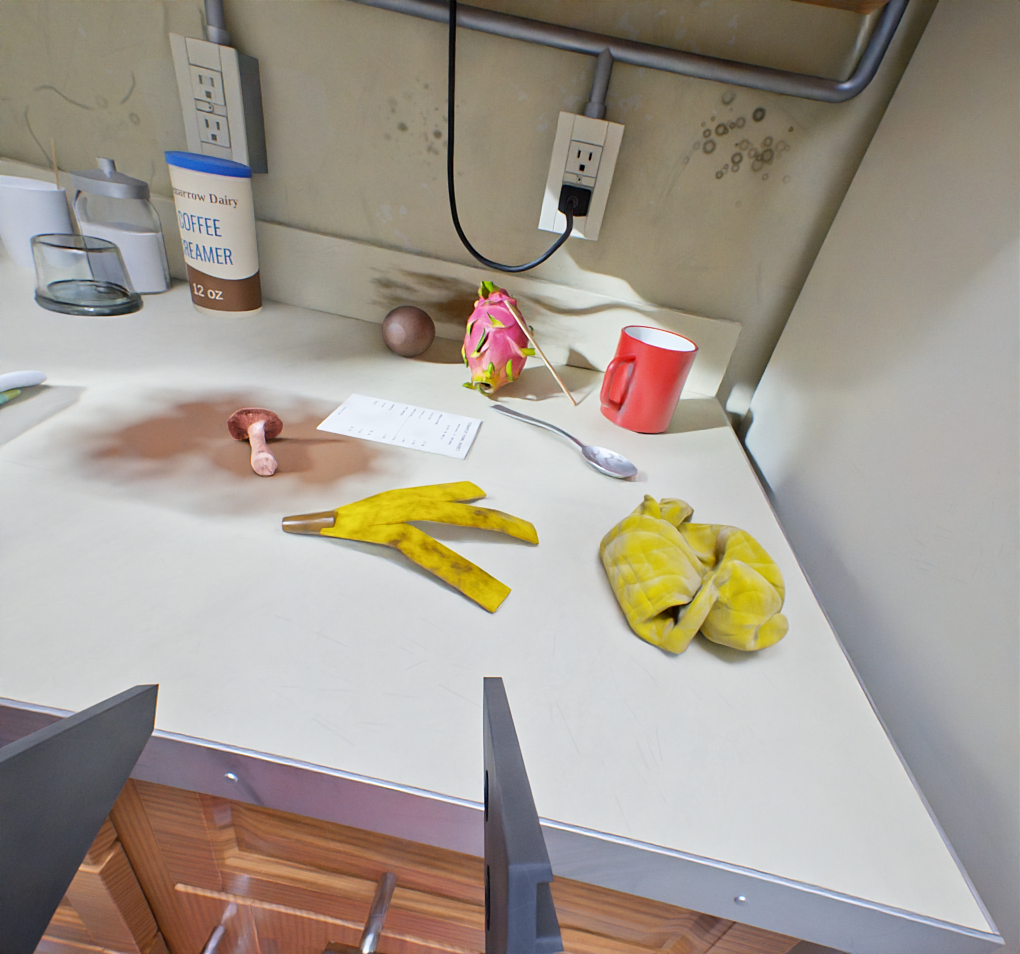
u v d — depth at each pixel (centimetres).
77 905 38.2
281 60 59.0
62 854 9.2
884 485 37.5
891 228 44.4
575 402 58.7
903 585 33.5
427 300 68.5
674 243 63.2
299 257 67.7
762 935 27.4
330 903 32.9
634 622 29.8
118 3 58.5
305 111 61.1
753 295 65.1
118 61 61.2
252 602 27.4
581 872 22.3
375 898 28.5
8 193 59.4
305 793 21.9
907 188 43.6
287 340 59.9
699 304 66.4
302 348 58.6
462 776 21.8
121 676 22.8
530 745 23.5
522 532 35.1
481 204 63.7
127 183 58.2
